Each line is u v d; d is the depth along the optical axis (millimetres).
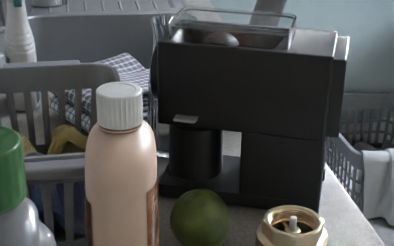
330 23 2922
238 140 1120
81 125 1125
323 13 2898
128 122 613
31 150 940
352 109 3021
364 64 3025
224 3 2809
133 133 619
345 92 3064
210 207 803
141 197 610
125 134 616
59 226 858
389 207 2549
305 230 723
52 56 1782
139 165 601
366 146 2962
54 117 1188
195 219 797
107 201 606
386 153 2487
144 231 625
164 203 940
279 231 668
